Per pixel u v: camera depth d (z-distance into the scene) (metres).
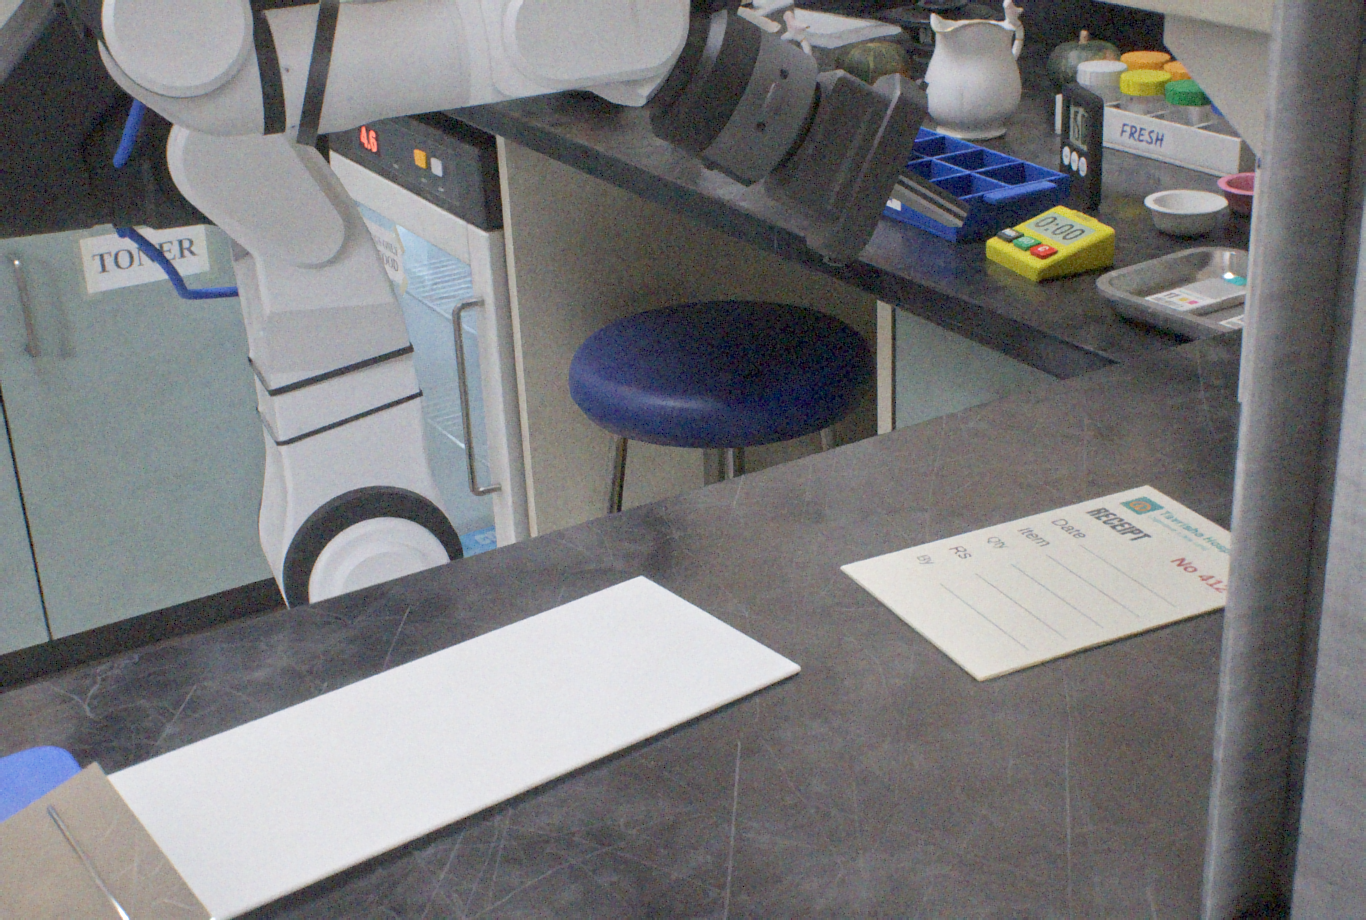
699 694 0.667
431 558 1.477
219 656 0.714
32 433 2.459
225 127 1.071
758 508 0.810
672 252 2.124
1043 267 1.334
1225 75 0.580
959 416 0.892
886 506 0.806
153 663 0.711
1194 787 0.607
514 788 0.617
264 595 2.793
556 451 2.130
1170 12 0.577
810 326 2.007
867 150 1.190
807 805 0.608
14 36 1.301
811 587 0.743
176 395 2.544
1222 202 1.416
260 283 1.364
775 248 1.509
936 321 1.348
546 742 0.641
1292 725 0.531
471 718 0.657
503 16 1.082
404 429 1.471
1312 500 0.502
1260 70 0.567
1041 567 0.746
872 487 0.824
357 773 0.628
